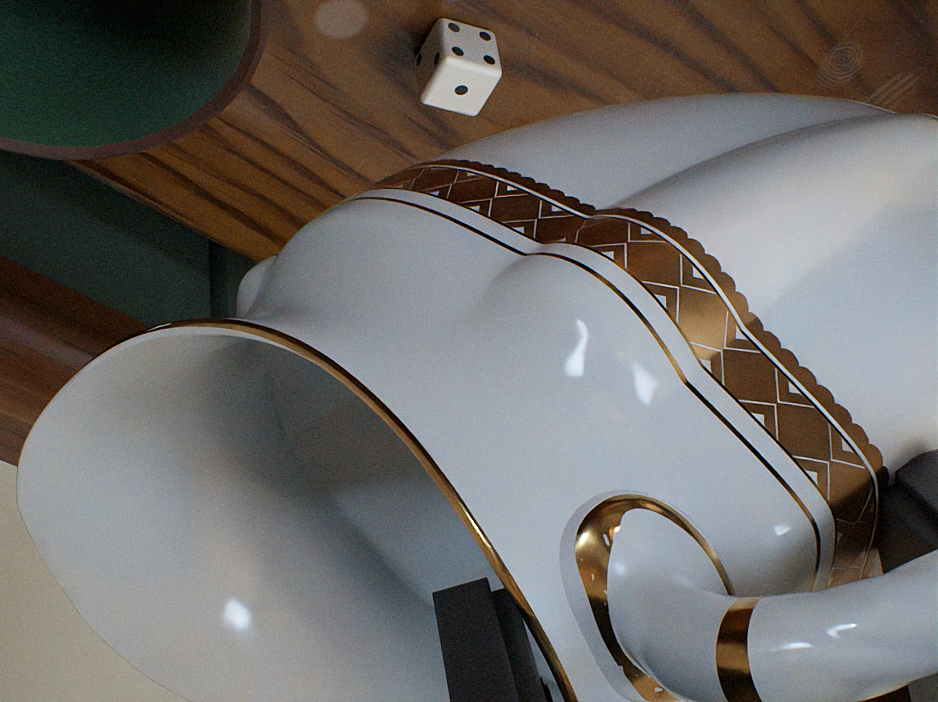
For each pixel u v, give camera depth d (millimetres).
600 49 453
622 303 155
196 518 226
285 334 173
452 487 153
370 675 215
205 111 340
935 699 157
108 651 426
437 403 158
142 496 224
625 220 163
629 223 163
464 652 145
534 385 156
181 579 228
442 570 234
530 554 150
